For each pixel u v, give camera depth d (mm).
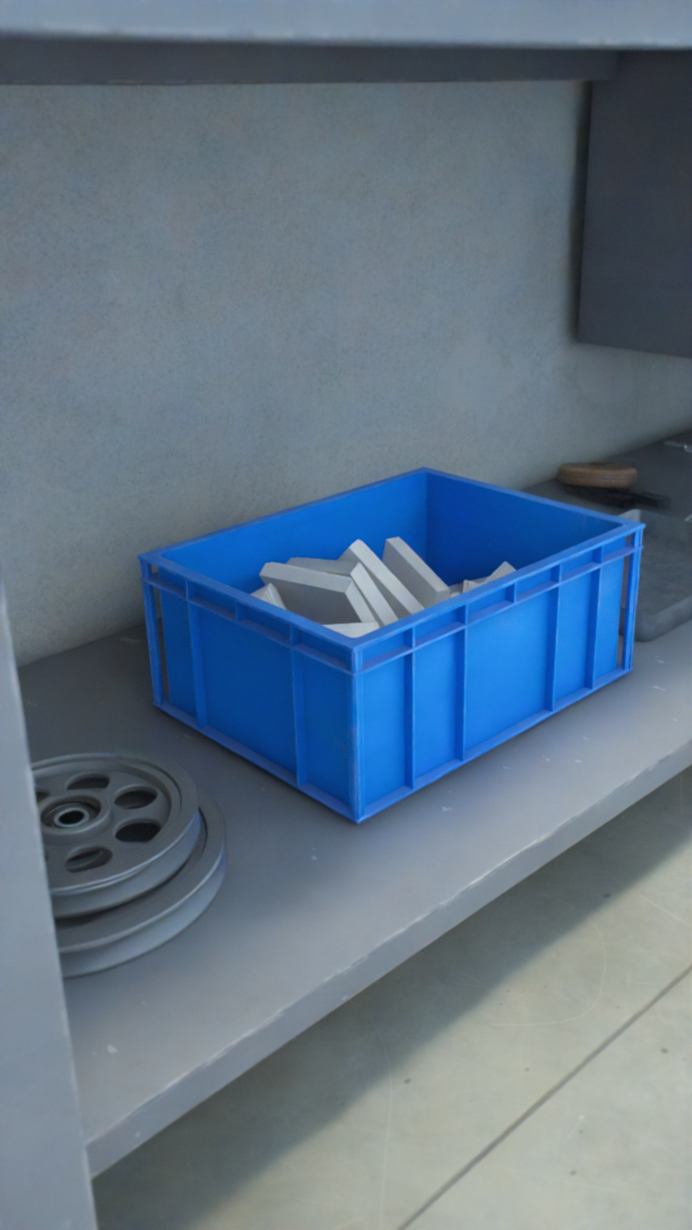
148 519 1373
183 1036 754
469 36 547
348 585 1082
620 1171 876
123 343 1285
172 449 1369
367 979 831
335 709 951
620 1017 1020
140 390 1316
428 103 1499
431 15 527
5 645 452
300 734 990
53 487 1273
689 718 1123
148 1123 712
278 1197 862
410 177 1513
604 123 1662
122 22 427
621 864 1223
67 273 1216
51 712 1167
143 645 1309
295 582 1108
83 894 833
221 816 936
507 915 1150
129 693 1201
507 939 1118
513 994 1049
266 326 1416
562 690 1140
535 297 1756
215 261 1339
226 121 1299
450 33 538
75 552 1316
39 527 1275
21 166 1151
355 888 891
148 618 1119
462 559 1322
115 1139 696
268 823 975
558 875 1208
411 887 890
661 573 1466
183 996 787
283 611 963
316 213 1422
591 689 1160
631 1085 950
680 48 686
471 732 1052
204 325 1352
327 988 801
